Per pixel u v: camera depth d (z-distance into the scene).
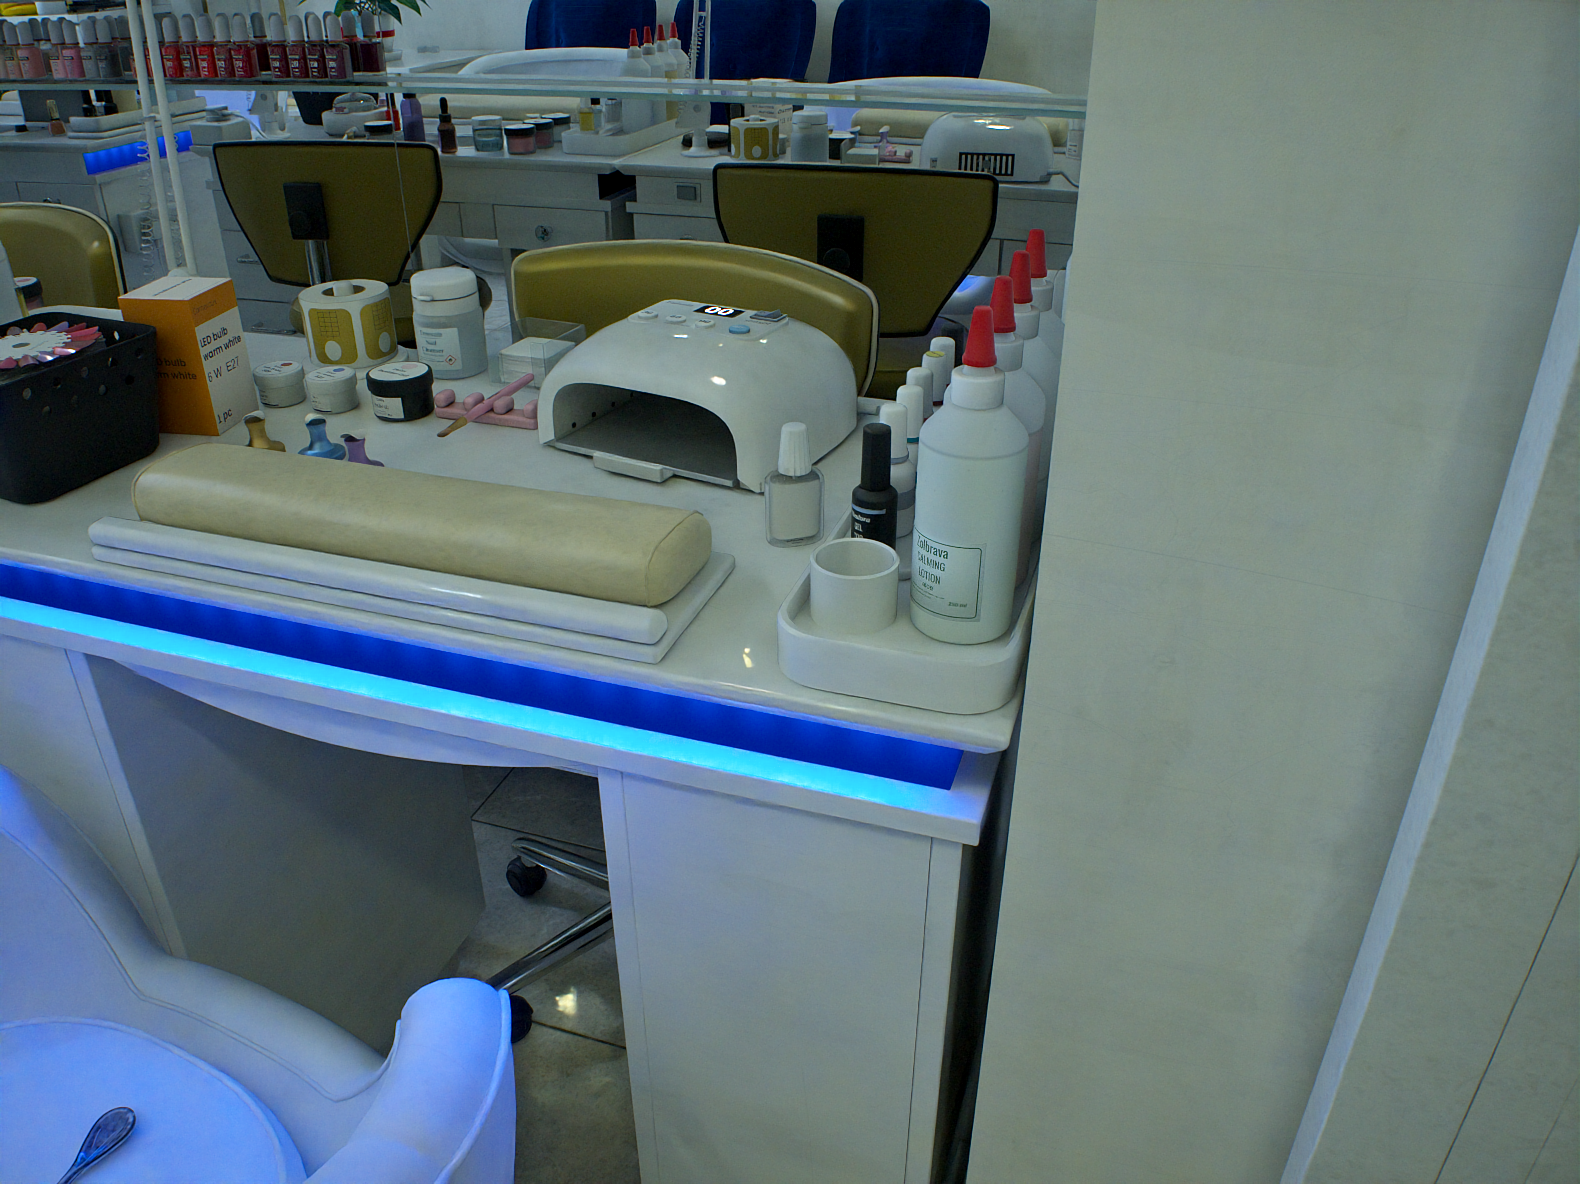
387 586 0.715
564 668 0.694
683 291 1.287
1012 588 0.656
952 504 0.618
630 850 0.778
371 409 1.033
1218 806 0.598
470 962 1.529
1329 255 0.465
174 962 0.915
